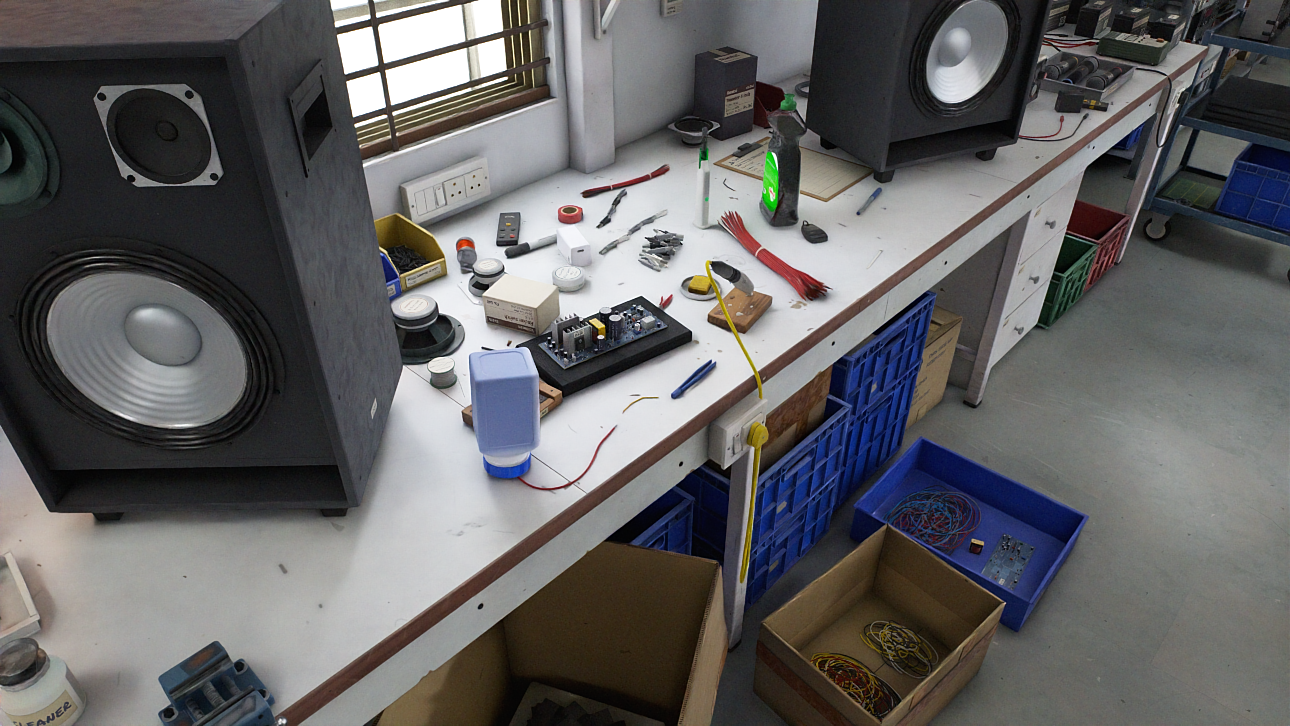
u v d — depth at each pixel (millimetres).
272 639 1036
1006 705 1874
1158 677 1924
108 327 1030
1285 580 2137
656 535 1739
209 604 1078
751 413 1438
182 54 797
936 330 2439
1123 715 1851
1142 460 2492
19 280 950
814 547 2239
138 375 1067
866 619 2051
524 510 1205
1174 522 2298
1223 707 1862
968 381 2736
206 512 1205
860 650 1983
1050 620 2051
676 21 2195
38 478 1102
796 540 2123
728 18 2338
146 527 1182
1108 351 2924
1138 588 2123
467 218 1915
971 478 2348
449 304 1632
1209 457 2500
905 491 2394
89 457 1109
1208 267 3371
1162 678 1922
